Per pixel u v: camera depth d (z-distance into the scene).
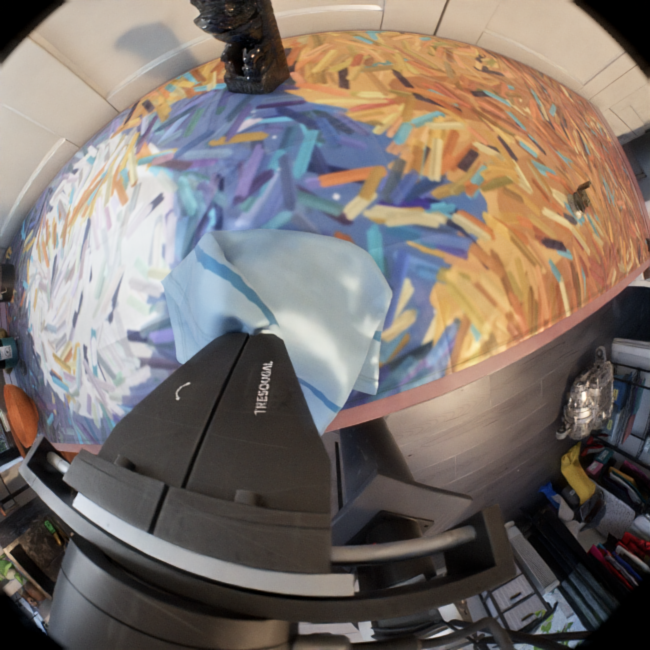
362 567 0.177
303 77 0.152
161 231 0.168
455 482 0.973
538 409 0.930
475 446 0.954
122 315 0.175
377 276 0.151
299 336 0.119
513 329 0.165
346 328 0.144
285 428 0.059
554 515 0.668
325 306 0.129
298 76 0.152
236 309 0.095
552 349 0.903
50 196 0.168
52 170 0.154
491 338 0.166
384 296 0.150
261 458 0.051
